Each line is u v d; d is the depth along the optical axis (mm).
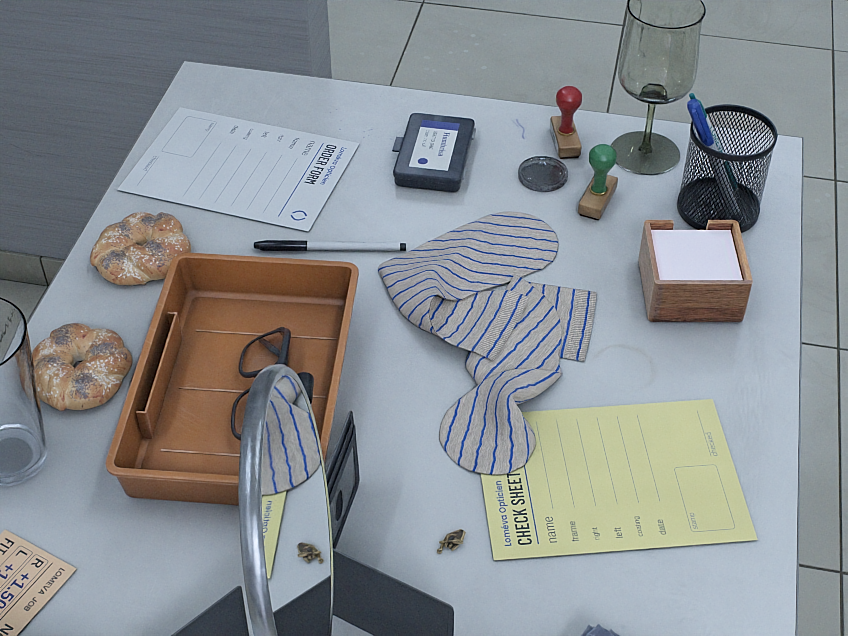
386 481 1070
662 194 1327
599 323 1197
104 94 1981
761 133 1269
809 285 2314
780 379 1149
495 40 2860
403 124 1410
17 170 2135
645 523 1037
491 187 1335
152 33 1881
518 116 1420
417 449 1094
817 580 1881
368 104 1435
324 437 1045
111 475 1074
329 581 810
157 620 978
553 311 1198
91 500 1056
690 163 1362
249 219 1300
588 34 2877
